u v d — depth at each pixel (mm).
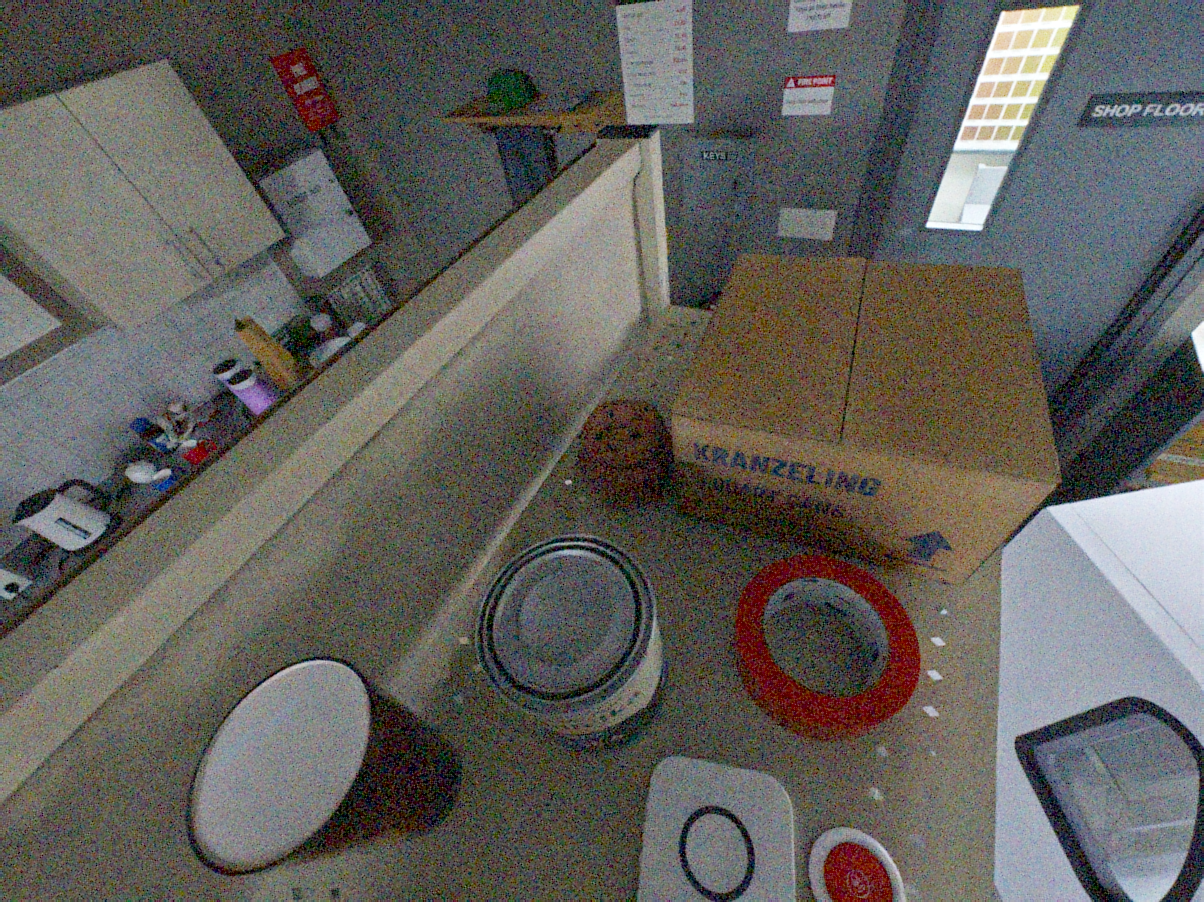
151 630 230
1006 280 383
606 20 1681
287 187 2170
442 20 1941
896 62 1414
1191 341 1570
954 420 304
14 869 218
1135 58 1264
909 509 325
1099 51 1282
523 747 344
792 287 420
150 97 1610
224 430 2080
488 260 385
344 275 2662
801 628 367
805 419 322
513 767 337
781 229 1925
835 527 371
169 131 1673
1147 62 1259
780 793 288
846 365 349
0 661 210
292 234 2242
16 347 1690
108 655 218
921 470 295
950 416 306
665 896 266
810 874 273
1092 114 1369
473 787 333
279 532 286
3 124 1367
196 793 221
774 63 1555
